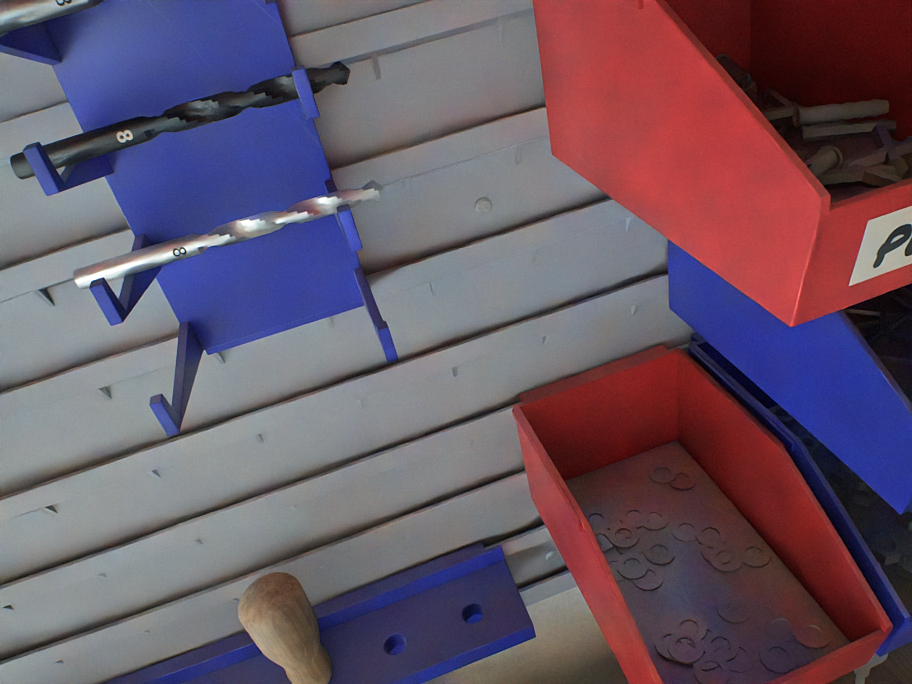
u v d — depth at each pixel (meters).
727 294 0.311
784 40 0.283
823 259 0.165
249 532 0.381
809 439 0.391
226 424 0.332
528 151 0.314
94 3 0.198
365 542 0.398
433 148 0.292
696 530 0.363
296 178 0.278
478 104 0.297
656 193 0.225
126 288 0.233
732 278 0.198
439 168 0.298
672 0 0.285
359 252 0.315
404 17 0.263
